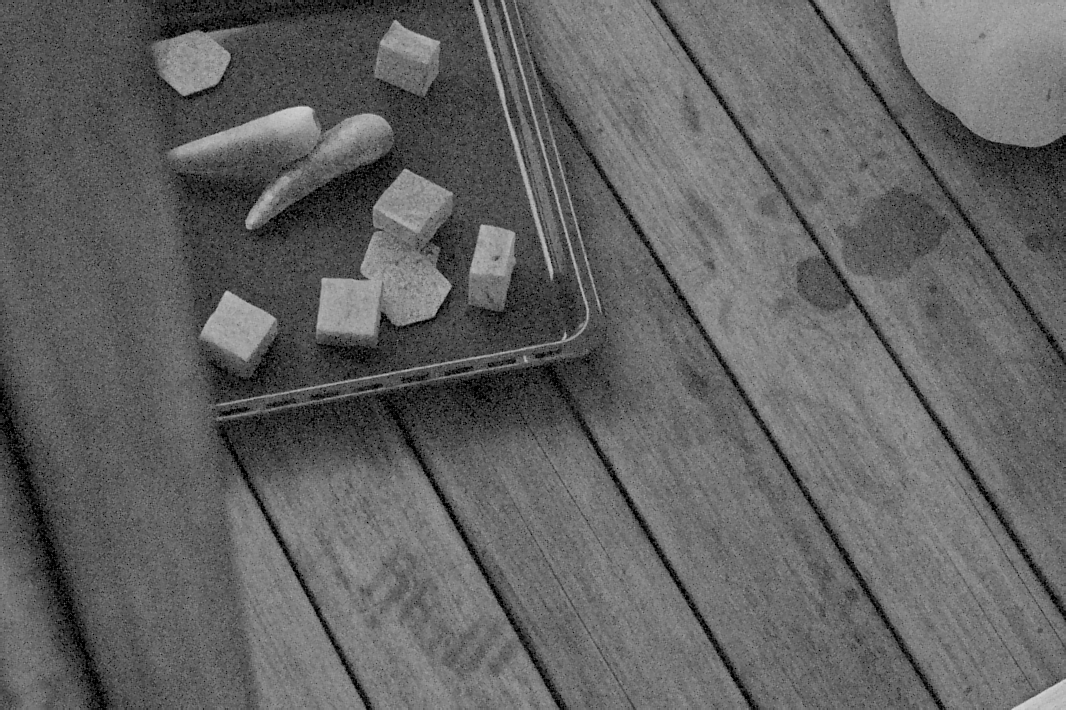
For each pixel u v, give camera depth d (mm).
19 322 303
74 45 261
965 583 1958
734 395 2030
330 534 1947
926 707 1904
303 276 2060
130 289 311
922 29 2086
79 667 413
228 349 1987
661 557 1970
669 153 2144
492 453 1991
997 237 2122
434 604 1923
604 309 2063
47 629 387
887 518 1983
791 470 2009
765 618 1934
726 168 2140
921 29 2087
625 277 2079
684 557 1955
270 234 2078
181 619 411
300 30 2184
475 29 2196
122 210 294
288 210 2091
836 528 1976
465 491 1972
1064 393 2050
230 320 1999
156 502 368
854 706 1901
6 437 377
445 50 2182
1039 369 2059
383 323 2042
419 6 2205
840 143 2160
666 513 1974
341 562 1935
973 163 2159
